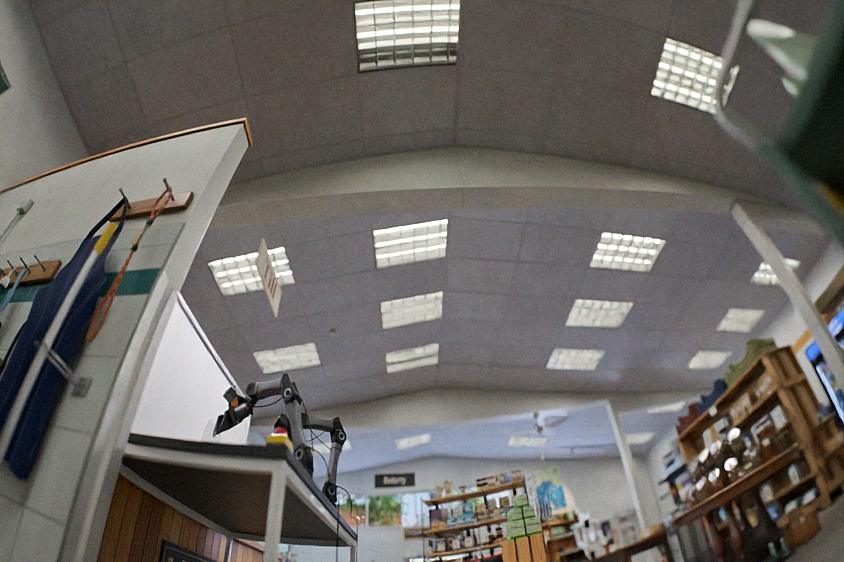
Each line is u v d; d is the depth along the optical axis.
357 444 8.591
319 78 3.084
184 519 1.509
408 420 6.902
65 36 2.042
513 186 3.376
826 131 0.258
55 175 1.520
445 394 7.232
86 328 0.771
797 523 1.757
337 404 7.051
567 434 8.619
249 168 3.495
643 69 2.945
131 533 1.101
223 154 1.396
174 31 2.433
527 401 7.059
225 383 2.011
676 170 3.587
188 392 1.597
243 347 5.337
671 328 5.500
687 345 5.792
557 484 9.422
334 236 4.328
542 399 7.066
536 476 9.625
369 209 3.475
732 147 3.205
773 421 3.403
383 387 6.940
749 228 3.262
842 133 0.255
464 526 3.615
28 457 0.530
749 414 3.663
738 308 4.967
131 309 0.859
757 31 0.361
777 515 2.896
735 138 3.123
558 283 5.071
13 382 0.612
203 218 1.232
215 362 1.908
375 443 8.749
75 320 0.760
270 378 6.027
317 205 3.401
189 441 0.871
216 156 1.391
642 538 4.200
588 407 7.089
